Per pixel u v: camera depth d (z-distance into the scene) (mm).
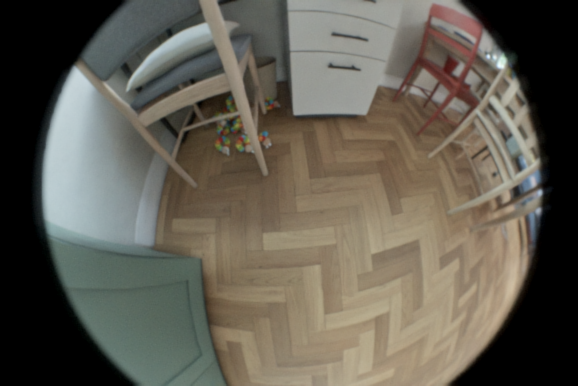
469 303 248
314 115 756
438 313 306
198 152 716
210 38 189
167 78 228
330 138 705
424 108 867
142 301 143
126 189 390
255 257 504
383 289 423
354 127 736
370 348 310
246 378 257
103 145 243
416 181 595
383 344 308
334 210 563
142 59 304
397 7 143
